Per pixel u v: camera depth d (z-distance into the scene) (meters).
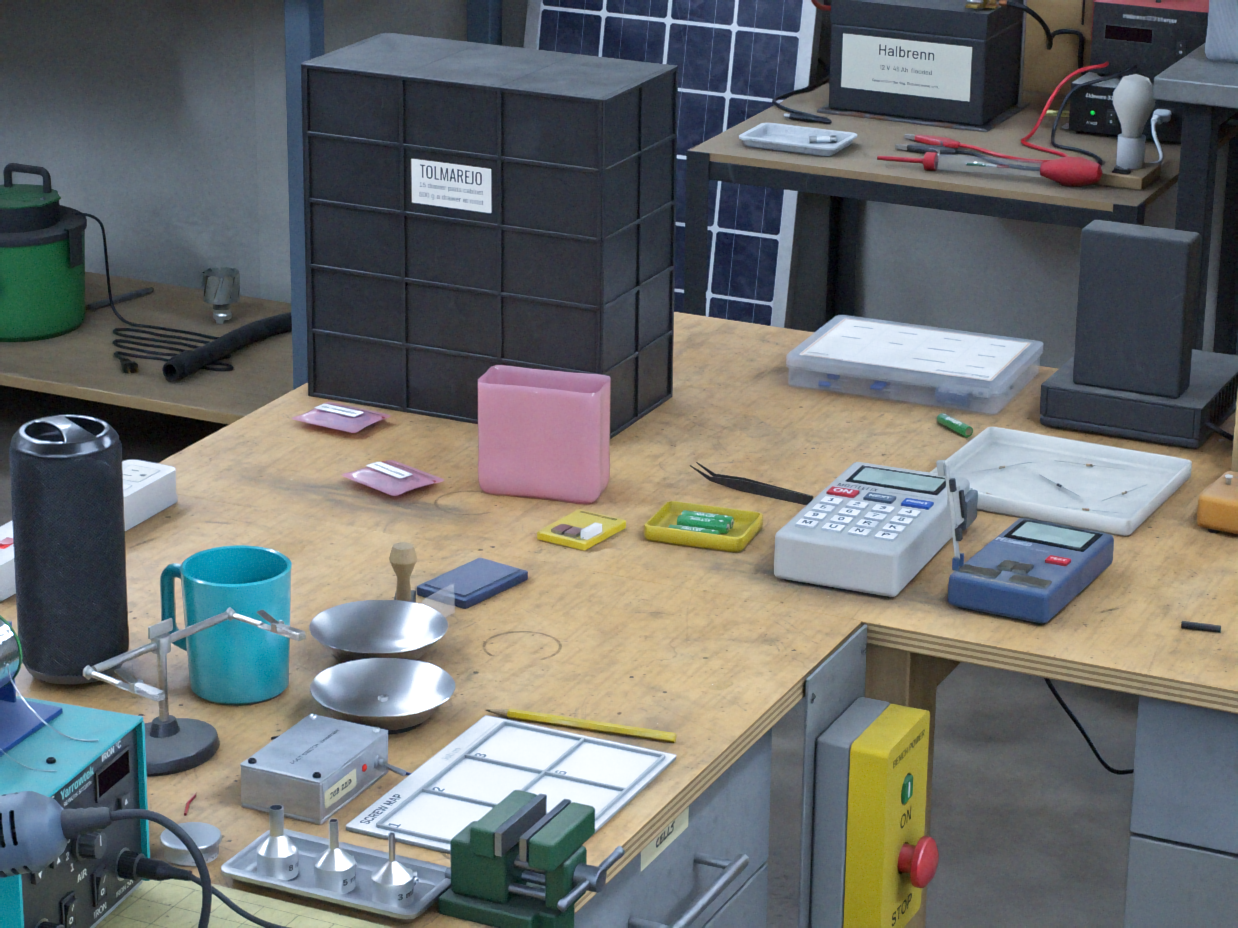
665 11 5.093
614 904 2.163
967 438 2.883
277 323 5.406
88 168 5.754
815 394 2.997
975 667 4.571
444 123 2.828
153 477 2.672
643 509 2.702
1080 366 2.891
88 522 2.285
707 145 4.559
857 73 4.723
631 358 2.884
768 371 3.061
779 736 4.341
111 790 1.970
